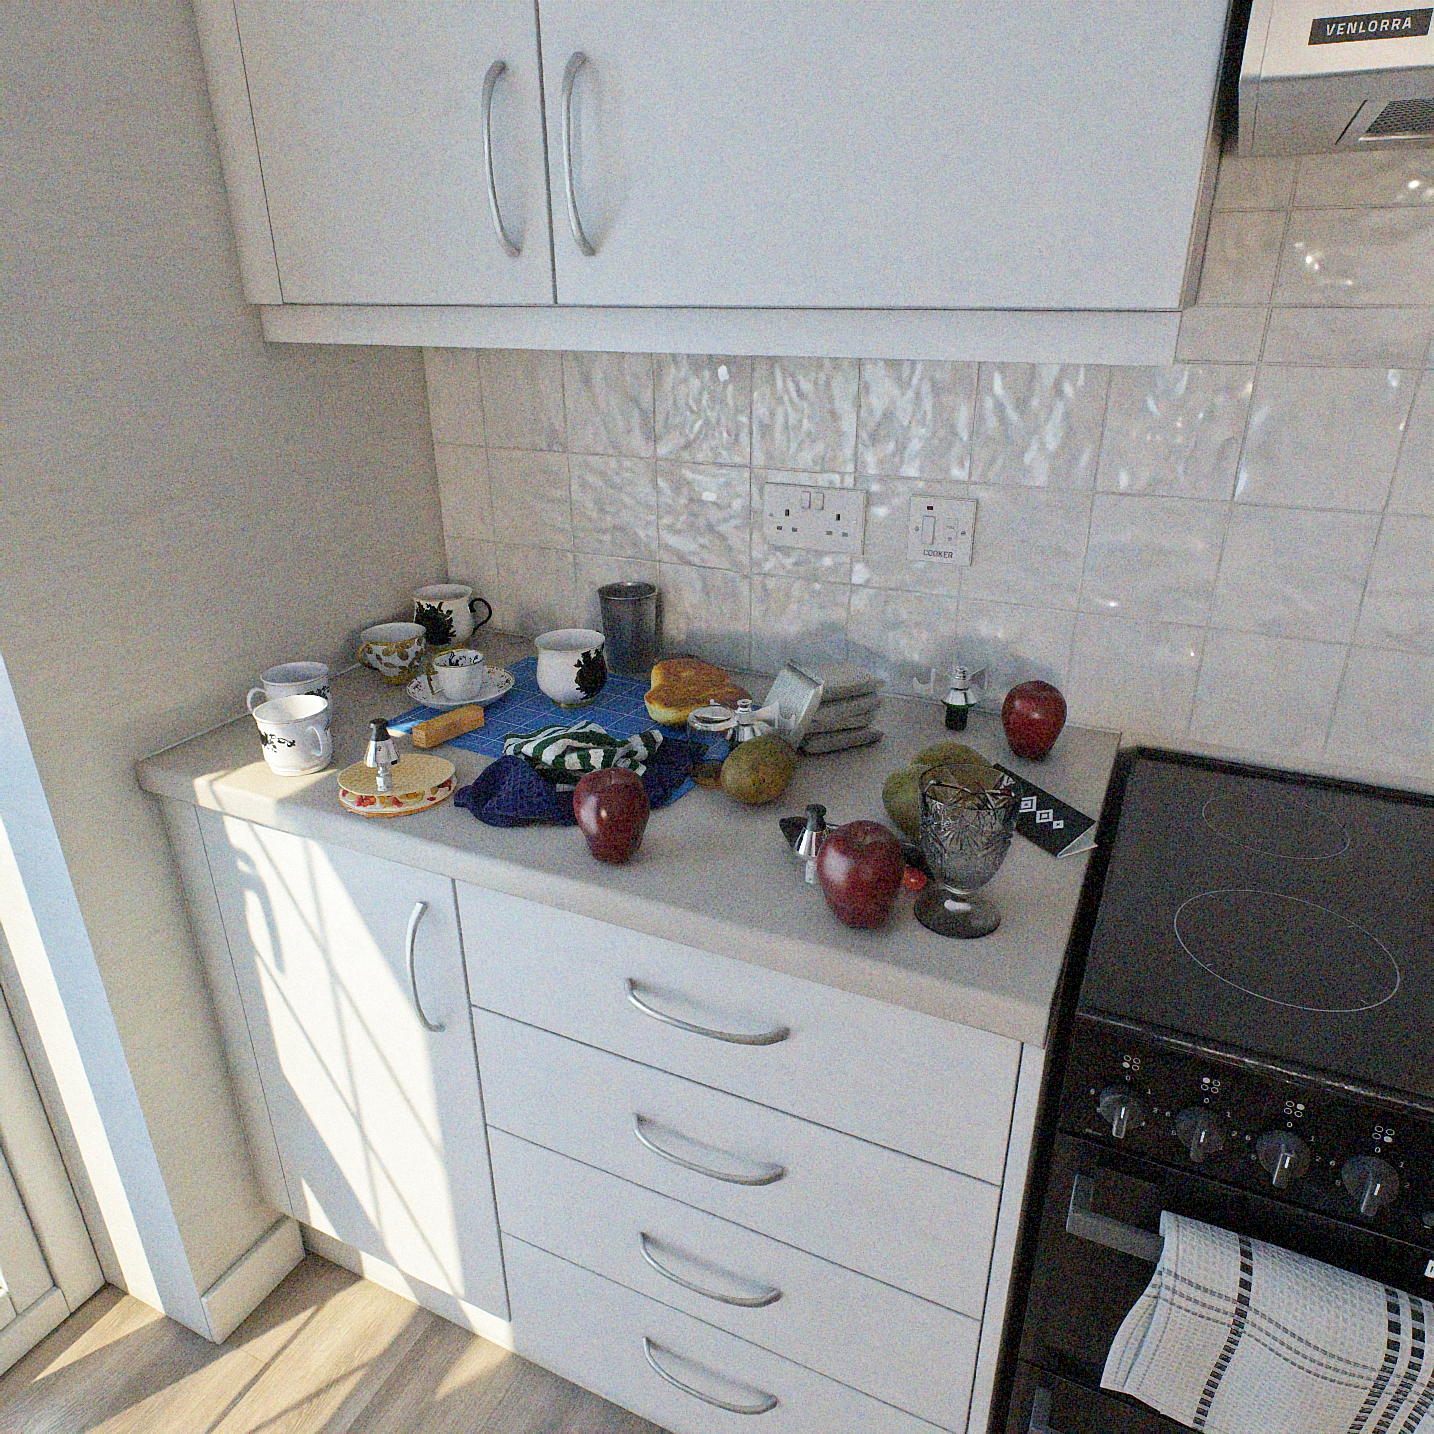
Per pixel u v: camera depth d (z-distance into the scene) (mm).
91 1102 1364
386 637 1477
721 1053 995
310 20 1069
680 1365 1217
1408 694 1135
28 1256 1457
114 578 1155
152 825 1253
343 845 1099
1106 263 838
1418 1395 739
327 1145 1385
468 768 1197
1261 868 1017
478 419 1537
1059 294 862
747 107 914
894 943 877
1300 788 1178
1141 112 791
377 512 1509
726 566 1447
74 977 1252
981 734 1285
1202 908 952
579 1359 1402
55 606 1100
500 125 1021
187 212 1162
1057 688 1305
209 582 1269
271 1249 1542
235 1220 1487
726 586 1458
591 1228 1193
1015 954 862
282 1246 1563
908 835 1031
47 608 1092
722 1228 1091
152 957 1284
